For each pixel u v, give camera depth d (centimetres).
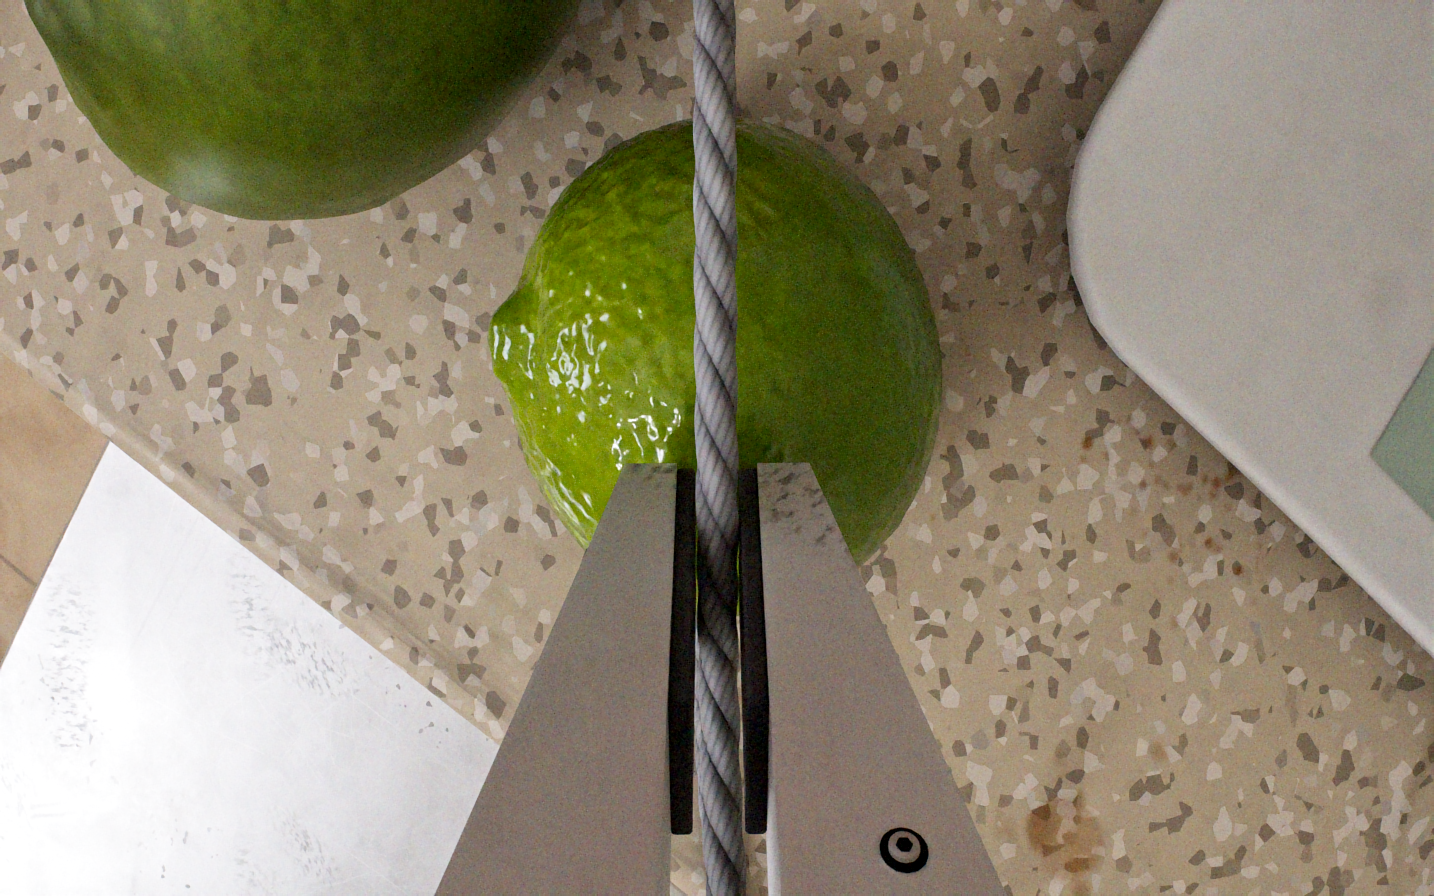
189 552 39.7
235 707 40.1
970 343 19.2
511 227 19.0
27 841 40.6
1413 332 17.3
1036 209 19.0
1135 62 17.1
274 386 19.3
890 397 14.7
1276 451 17.5
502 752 9.9
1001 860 19.9
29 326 19.2
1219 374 17.4
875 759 9.8
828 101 18.8
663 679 10.6
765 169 14.6
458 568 19.5
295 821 40.5
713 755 13.1
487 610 19.6
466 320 19.2
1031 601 19.5
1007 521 19.4
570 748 9.9
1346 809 19.8
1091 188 17.2
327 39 12.6
